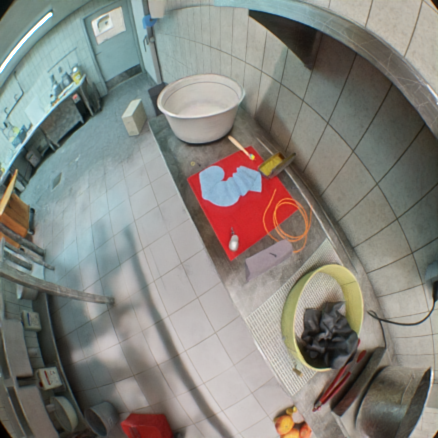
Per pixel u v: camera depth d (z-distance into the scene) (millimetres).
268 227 536
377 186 331
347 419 197
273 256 445
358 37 68
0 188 1052
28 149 1845
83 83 2182
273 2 117
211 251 506
